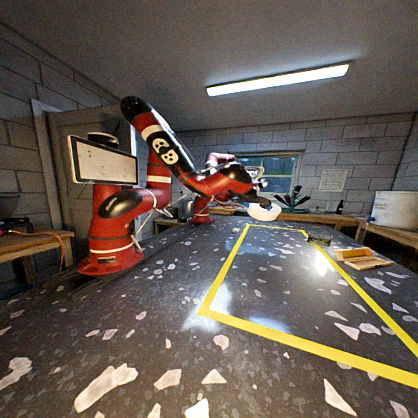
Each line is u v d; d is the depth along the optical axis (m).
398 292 0.496
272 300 0.435
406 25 0.865
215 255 0.717
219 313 0.381
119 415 0.205
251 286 0.495
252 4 0.798
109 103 1.625
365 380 0.256
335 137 1.994
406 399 0.234
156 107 1.872
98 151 0.444
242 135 2.341
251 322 0.359
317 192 2.174
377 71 1.192
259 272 0.583
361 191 2.016
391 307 0.428
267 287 0.493
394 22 0.853
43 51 1.126
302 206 2.268
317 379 0.254
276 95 1.541
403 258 1.553
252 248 0.824
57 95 1.230
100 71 1.316
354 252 0.763
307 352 0.297
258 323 0.358
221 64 1.189
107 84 1.482
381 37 0.936
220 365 0.269
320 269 0.626
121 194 0.475
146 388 0.234
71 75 1.296
